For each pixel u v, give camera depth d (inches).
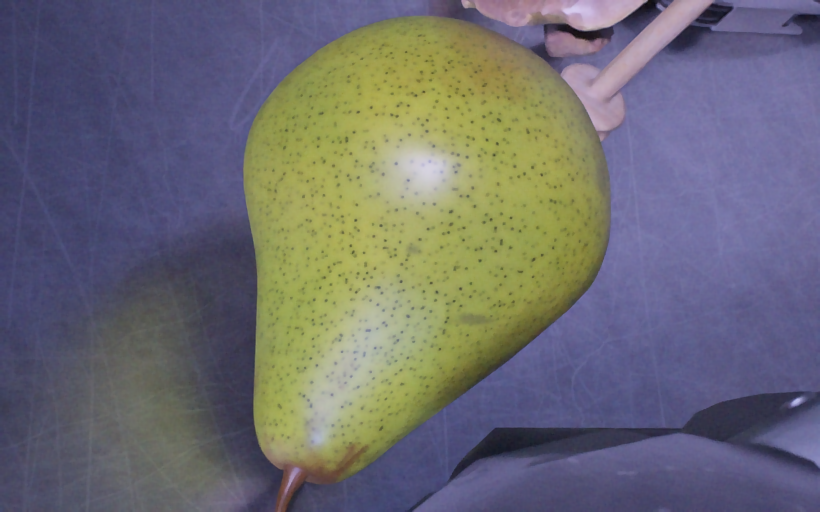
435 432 13.58
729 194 17.84
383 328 11.65
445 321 11.69
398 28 12.11
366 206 11.42
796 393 7.03
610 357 15.30
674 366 15.75
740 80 19.23
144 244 12.95
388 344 11.68
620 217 16.55
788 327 17.10
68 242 12.56
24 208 12.51
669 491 2.61
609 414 14.87
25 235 12.38
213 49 14.59
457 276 11.57
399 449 13.26
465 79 11.60
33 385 11.71
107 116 13.47
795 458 2.91
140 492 11.72
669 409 15.36
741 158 18.35
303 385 11.76
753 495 2.59
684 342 16.03
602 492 2.62
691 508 2.55
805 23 20.79
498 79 11.71
